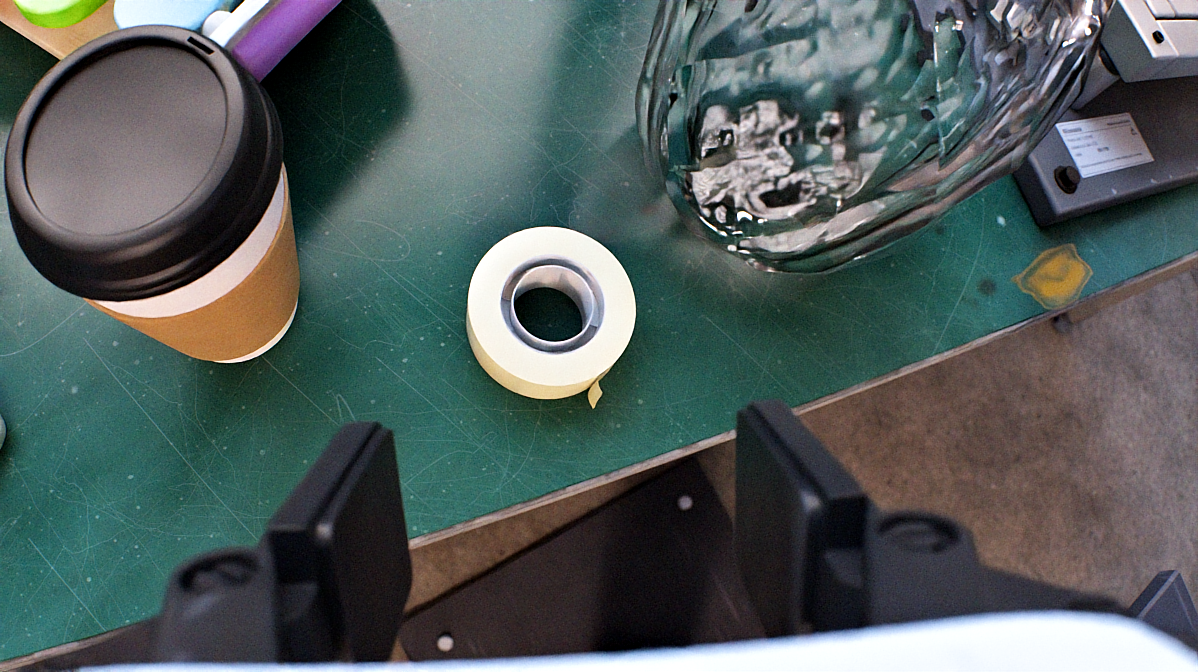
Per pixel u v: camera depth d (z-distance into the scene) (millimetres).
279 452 228
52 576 200
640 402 259
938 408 1171
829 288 288
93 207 133
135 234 132
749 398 268
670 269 275
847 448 1115
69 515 207
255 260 167
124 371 223
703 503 1031
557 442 249
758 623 1002
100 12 244
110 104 138
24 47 242
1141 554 1196
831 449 1109
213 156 141
